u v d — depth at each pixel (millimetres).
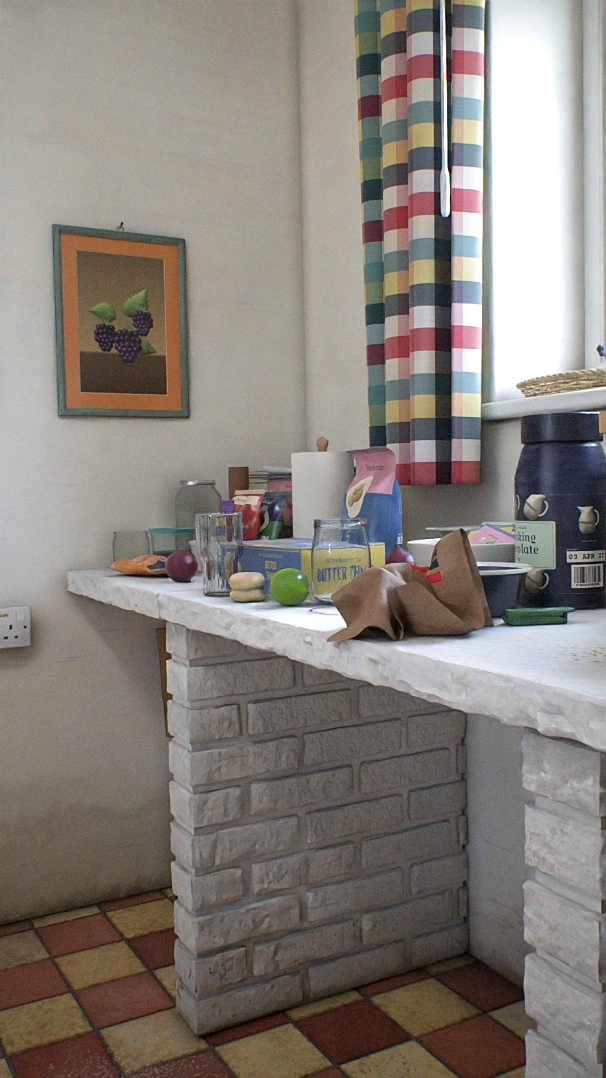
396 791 1872
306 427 2471
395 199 1847
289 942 1757
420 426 1776
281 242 2420
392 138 1844
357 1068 1585
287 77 2414
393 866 1874
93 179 2186
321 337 2388
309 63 2384
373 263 1939
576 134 1915
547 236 1887
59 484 2170
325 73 2320
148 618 2282
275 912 1740
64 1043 1674
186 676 1647
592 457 1317
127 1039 1682
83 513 2199
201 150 2310
